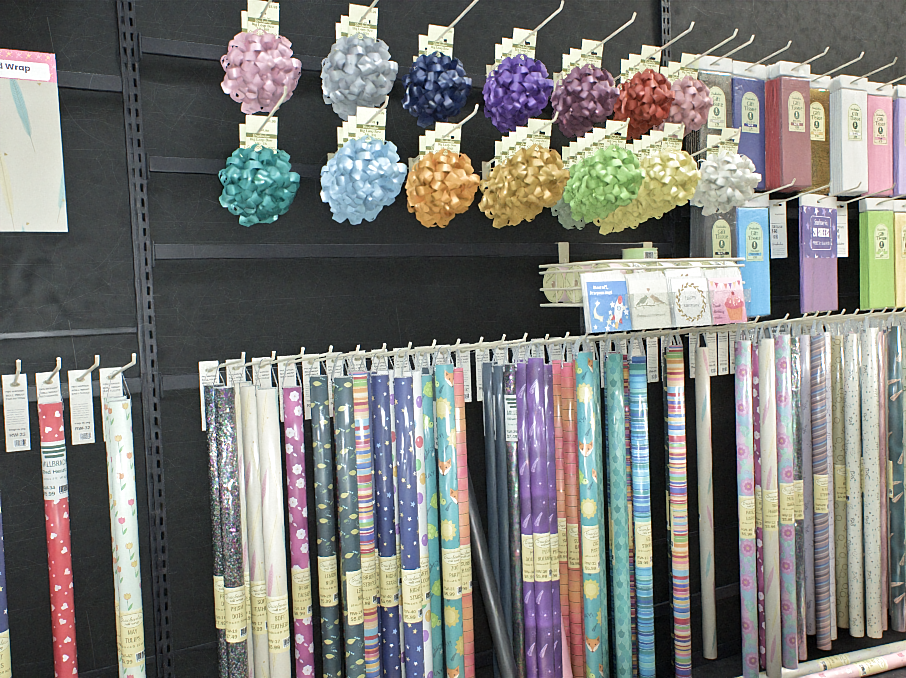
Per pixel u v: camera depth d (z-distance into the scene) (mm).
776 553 1891
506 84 1629
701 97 1852
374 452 1550
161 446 1492
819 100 2224
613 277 1614
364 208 1485
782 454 1912
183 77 1505
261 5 1434
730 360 2133
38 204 1347
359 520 1517
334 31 1639
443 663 1632
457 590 1538
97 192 1441
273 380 1566
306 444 1634
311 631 1571
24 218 1339
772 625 1899
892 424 2105
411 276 1734
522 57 1669
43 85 1346
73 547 1439
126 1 1445
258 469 1444
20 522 1399
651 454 2064
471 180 1554
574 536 1753
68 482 1432
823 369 2024
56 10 1405
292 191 1437
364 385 1509
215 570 1482
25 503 1402
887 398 2119
